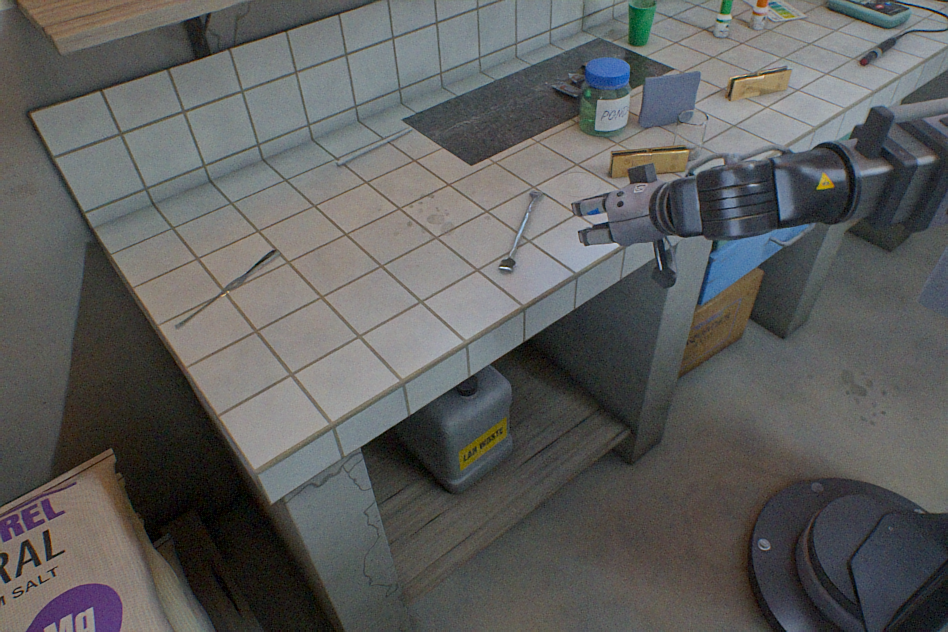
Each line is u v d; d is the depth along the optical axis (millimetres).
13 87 930
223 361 877
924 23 1519
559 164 1172
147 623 948
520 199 1104
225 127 1142
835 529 1433
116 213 1103
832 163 649
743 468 1704
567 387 1723
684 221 704
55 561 995
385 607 1250
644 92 1190
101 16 797
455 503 1504
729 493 1657
